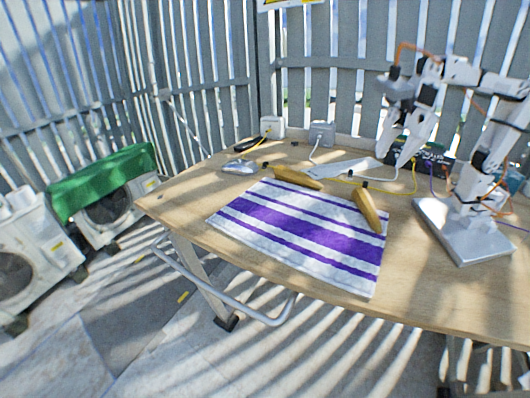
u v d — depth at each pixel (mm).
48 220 720
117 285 937
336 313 855
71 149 1062
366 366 599
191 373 594
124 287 932
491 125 173
